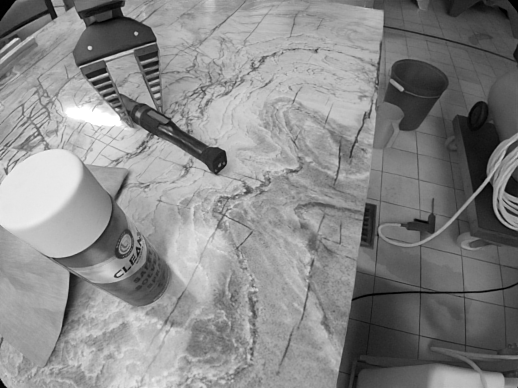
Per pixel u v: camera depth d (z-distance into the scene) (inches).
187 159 15.97
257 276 12.04
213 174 15.31
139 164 15.79
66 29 27.82
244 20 26.64
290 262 12.39
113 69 21.91
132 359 10.13
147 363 10.06
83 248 6.58
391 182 49.65
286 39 24.14
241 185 14.87
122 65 22.21
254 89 19.75
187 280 11.96
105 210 6.92
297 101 18.92
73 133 17.49
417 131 57.41
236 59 22.18
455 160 52.75
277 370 9.97
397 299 37.91
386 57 75.03
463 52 79.23
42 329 10.41
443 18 94.92
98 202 6.60
